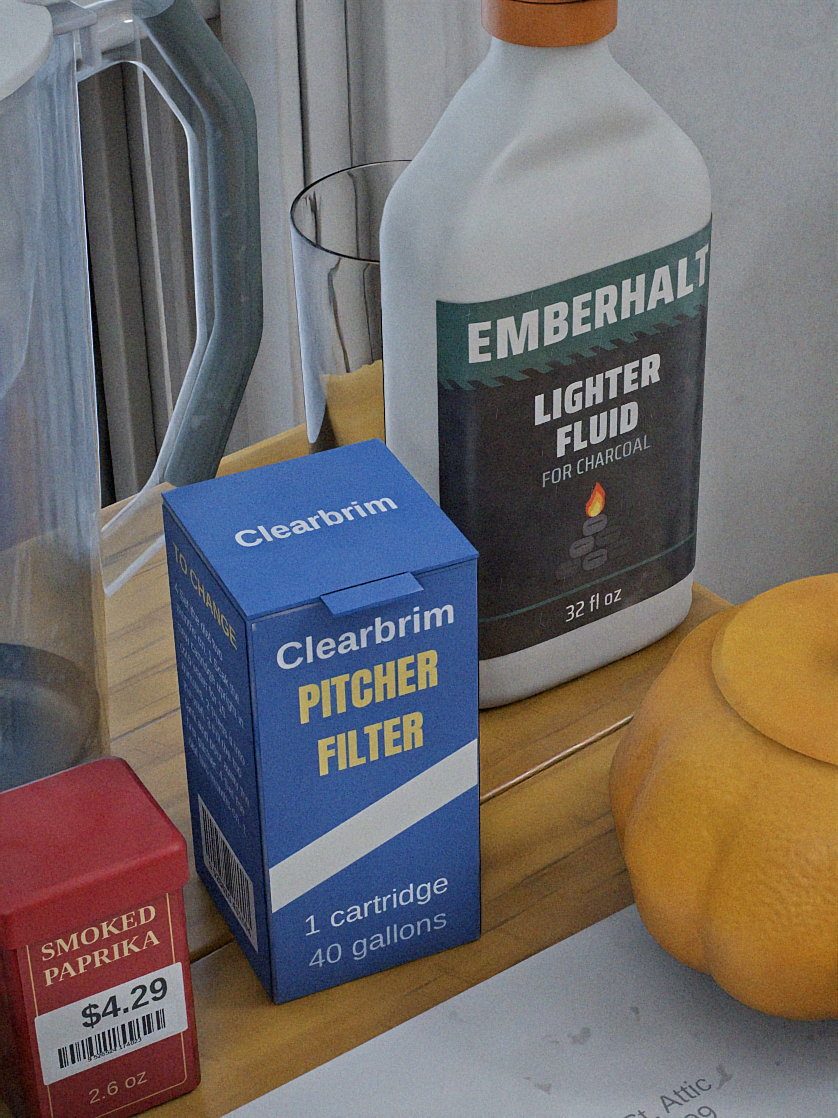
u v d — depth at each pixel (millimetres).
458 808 665
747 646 653
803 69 1146
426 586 621
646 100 707
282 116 963
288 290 1005
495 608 757
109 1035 621
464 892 682
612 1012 668
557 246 701
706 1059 653
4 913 584
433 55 968
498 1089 646
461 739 653
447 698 643
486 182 689
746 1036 660
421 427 729
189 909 708
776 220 1181
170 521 646
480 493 732
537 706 784
